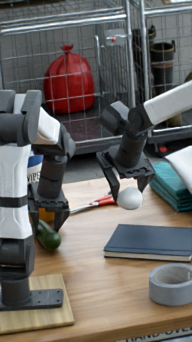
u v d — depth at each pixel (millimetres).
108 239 2469
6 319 2123
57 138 2321
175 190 2564
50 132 2293
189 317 2107
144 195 2700
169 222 2533
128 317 2116
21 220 2126
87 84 5562
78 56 5578
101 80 5817
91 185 2790
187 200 2580
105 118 2411
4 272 2144
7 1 5126
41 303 2156
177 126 5242
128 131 2385
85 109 5612
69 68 5504
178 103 2260
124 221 2558
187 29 5909
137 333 2093
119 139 5171
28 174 2598
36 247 2457
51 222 2585
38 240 2493
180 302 2142
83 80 5544
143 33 4970
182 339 2719
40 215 2560
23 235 2126
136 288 2230
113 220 2569
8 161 2111
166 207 2618
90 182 2810
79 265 2353
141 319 2104
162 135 5187
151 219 2557
